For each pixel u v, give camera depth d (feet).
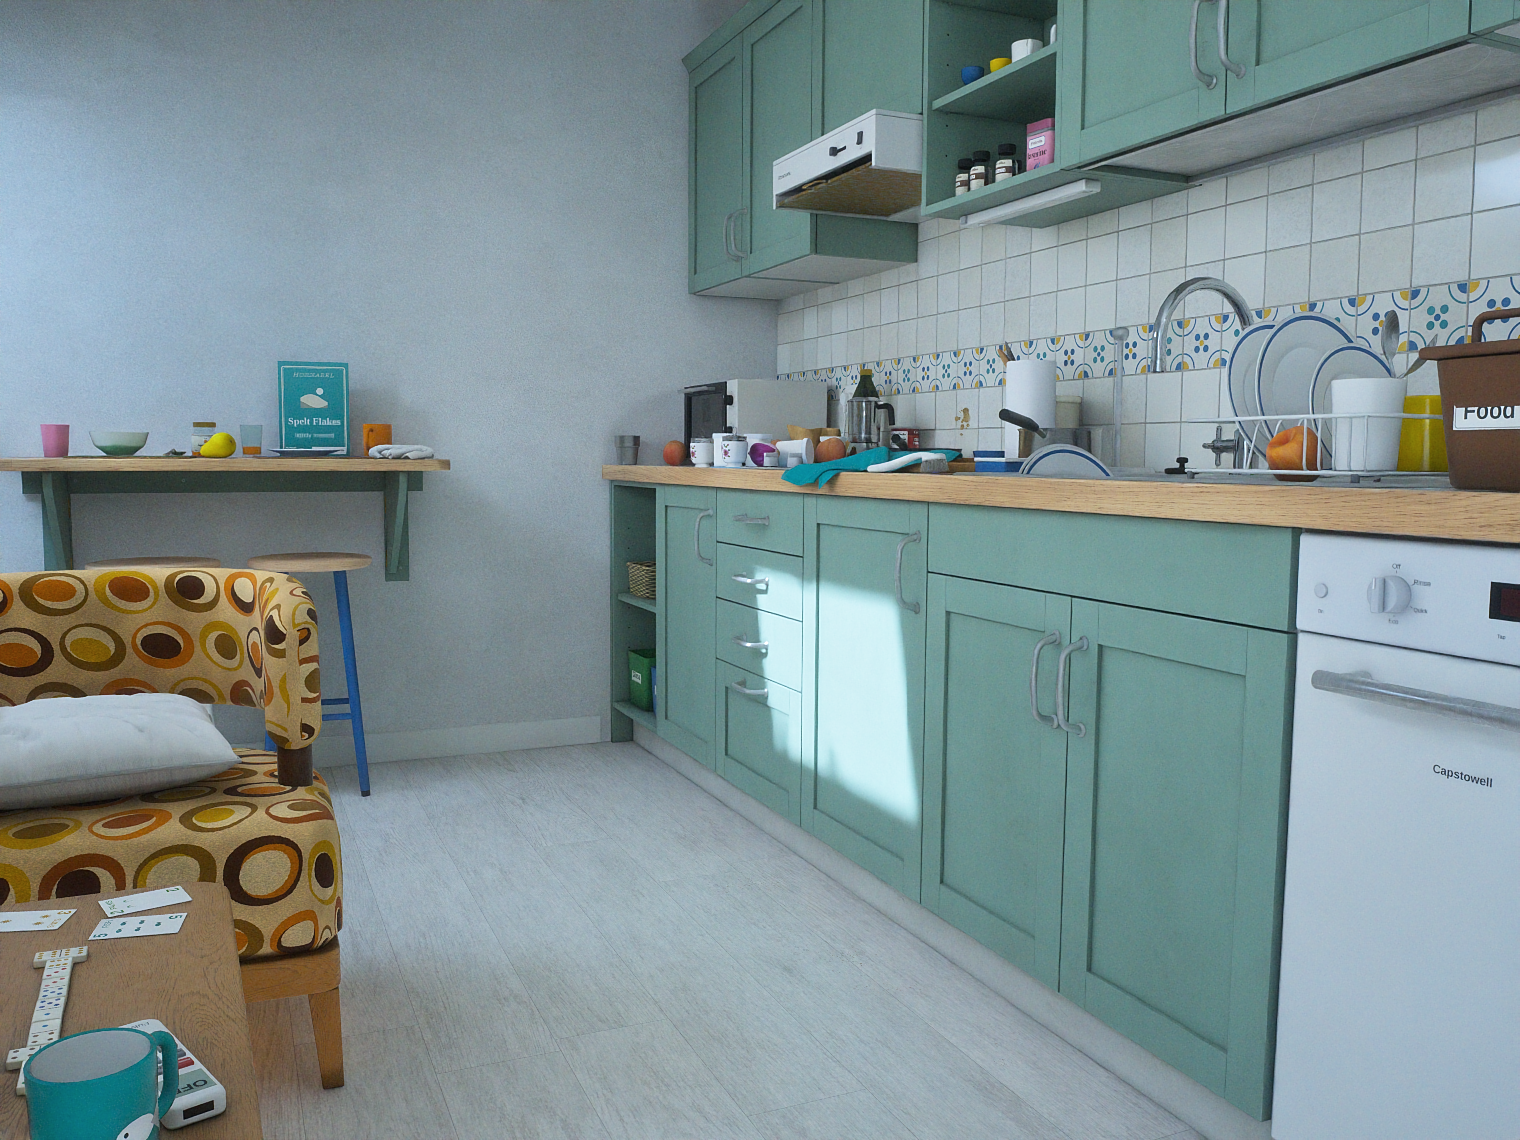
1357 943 4.395
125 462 9.694
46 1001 3.603
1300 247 6.853
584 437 12.615
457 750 12.316
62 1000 3.612
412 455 10.593
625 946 7.551
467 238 11.967
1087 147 6.921
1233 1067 4.942
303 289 11.398
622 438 12.458
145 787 5.647
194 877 5.419
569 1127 5.492
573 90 12.262
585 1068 6.030
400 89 11.593
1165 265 7.847
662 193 12.730
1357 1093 4.407
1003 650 6.395
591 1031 6.423
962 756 6.784
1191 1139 5.407
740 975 7.138
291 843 5.580
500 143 12.016
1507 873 3.858
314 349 11.483
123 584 6.921
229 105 11.006
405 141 11.653
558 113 12.222
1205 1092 5.405
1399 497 4.073
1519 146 5.653
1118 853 5.603
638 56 12.502
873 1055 6.182
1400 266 6.267
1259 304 7.143
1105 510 5.456
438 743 12.232
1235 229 7.291
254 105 11.090
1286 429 5.535
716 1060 6.122
